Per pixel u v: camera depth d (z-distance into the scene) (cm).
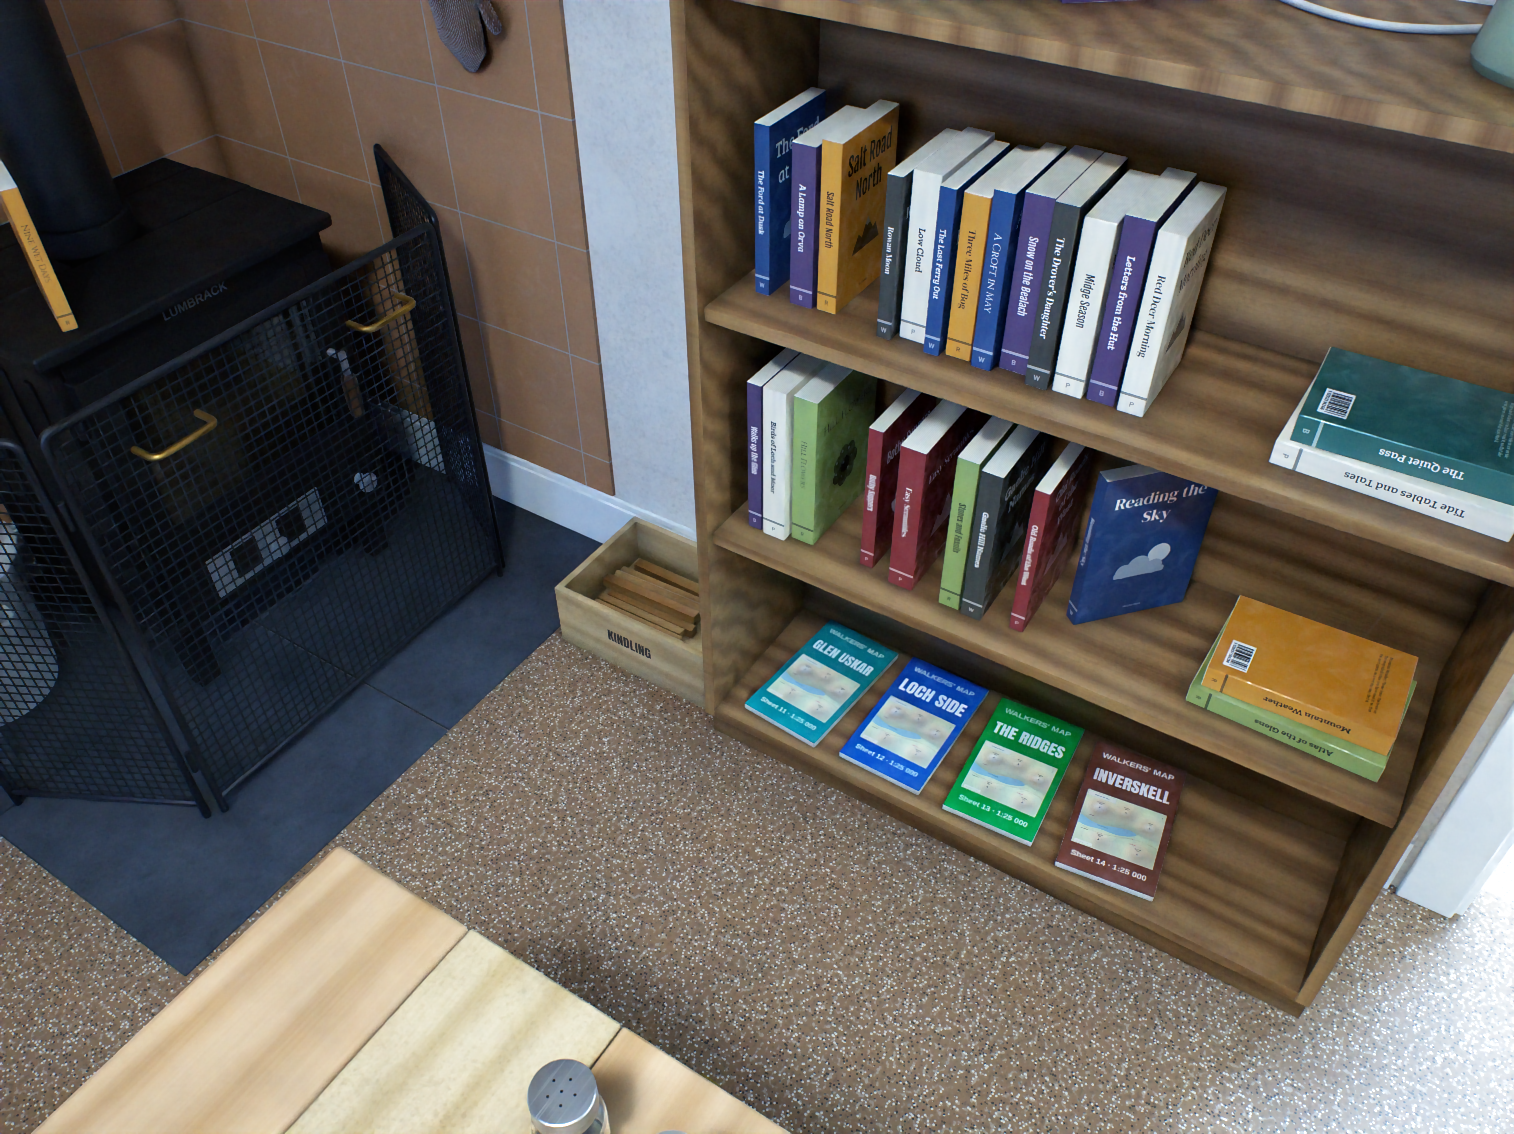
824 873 168.9
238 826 175.2
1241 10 102.3
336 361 189.6
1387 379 114.4
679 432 194.3
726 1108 70.9
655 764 183.7
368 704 192.7
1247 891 157.2
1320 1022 151.8
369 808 178.0
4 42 150.4
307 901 81.6
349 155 198.6
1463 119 84.6
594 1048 73.7
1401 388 113.3
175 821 176.0
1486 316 115.5
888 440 142.0
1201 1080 146.5
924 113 135.5
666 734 188.1
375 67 183.2
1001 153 122.7
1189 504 137.3
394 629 205.4
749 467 154.0
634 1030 151.9
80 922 164.2
